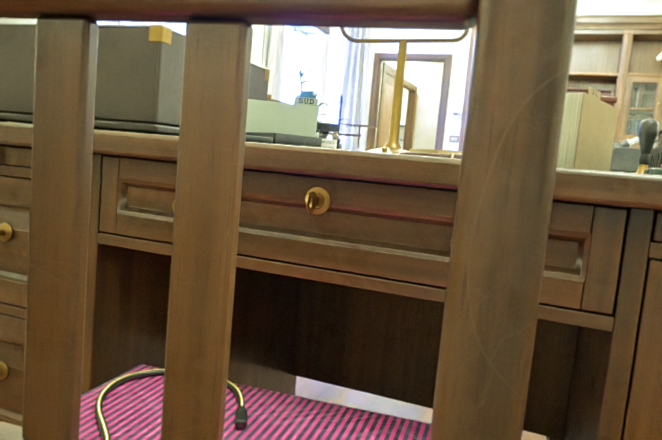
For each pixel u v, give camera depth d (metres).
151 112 0.803
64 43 0.259
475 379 0.208
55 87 0.262
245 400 0.670
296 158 0.628
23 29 0.865
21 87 0.874
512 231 0.201
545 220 0.199
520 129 0.198
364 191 0.634
